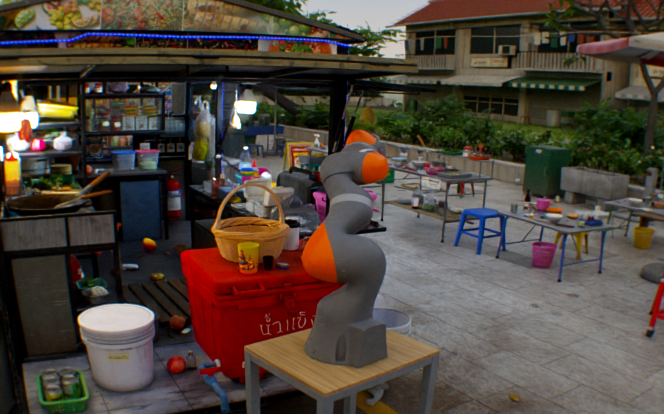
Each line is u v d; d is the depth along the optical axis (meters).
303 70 2.254
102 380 2.214
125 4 2.224
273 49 2.614
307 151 9.219
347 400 2.242
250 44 2.557
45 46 2.141
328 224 1.825
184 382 2.349
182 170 5.181
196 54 1.891
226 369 2.303
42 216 2.336
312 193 3.289
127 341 2.159
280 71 2.430
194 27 2.389
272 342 1.922
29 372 2.294
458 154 6.375
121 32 2.275
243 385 2.357
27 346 2.421
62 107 3.143
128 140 6.831
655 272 4.767
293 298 2.297
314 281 2.355
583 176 8.098
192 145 5.001
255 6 2.479
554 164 8.589
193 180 5.528
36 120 2.888
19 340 2.599
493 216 5.628
